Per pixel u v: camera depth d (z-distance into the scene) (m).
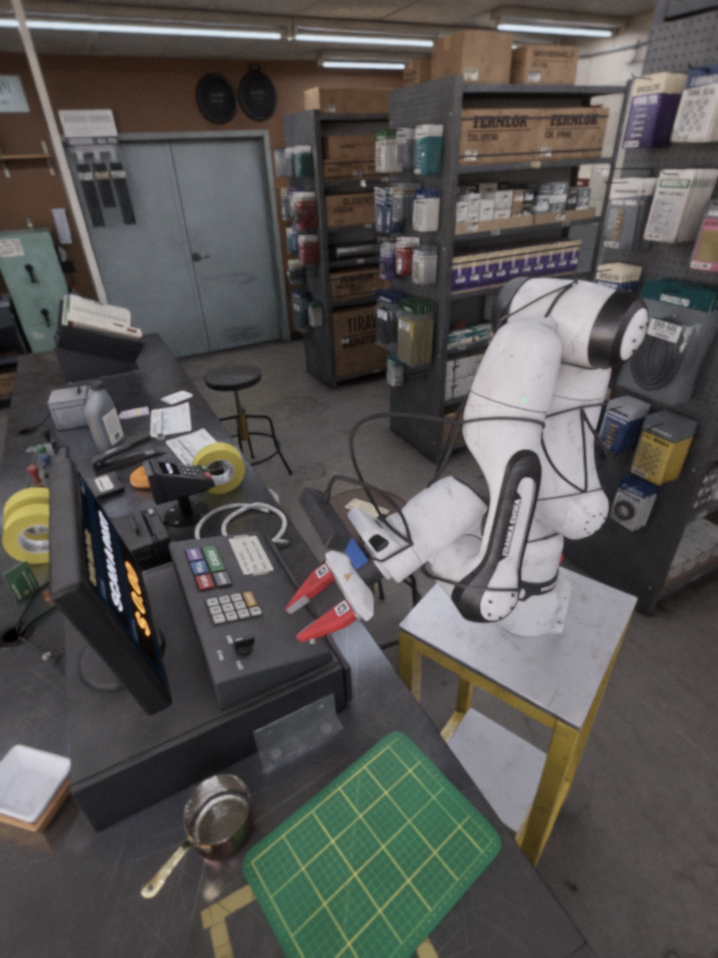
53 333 4.475
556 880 1.477
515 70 2.598
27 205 4.392
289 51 4.419
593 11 3.617
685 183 1.551
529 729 1.867
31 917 0.652
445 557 0.760
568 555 2.629
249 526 1.338
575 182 3.320
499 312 0.745
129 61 4.274
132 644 0.665
